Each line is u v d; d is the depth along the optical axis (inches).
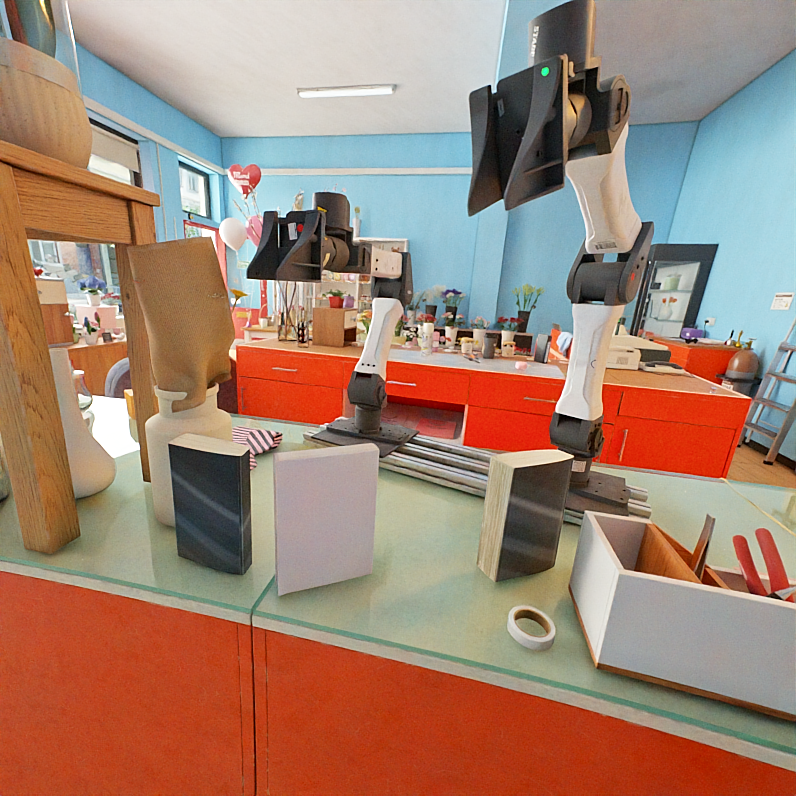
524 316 246.16
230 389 108.94
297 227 23.07
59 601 21.68
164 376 23.30
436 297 259.15
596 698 16.06
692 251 187.07
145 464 29.57
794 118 153.15
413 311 261.05
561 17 15.09
